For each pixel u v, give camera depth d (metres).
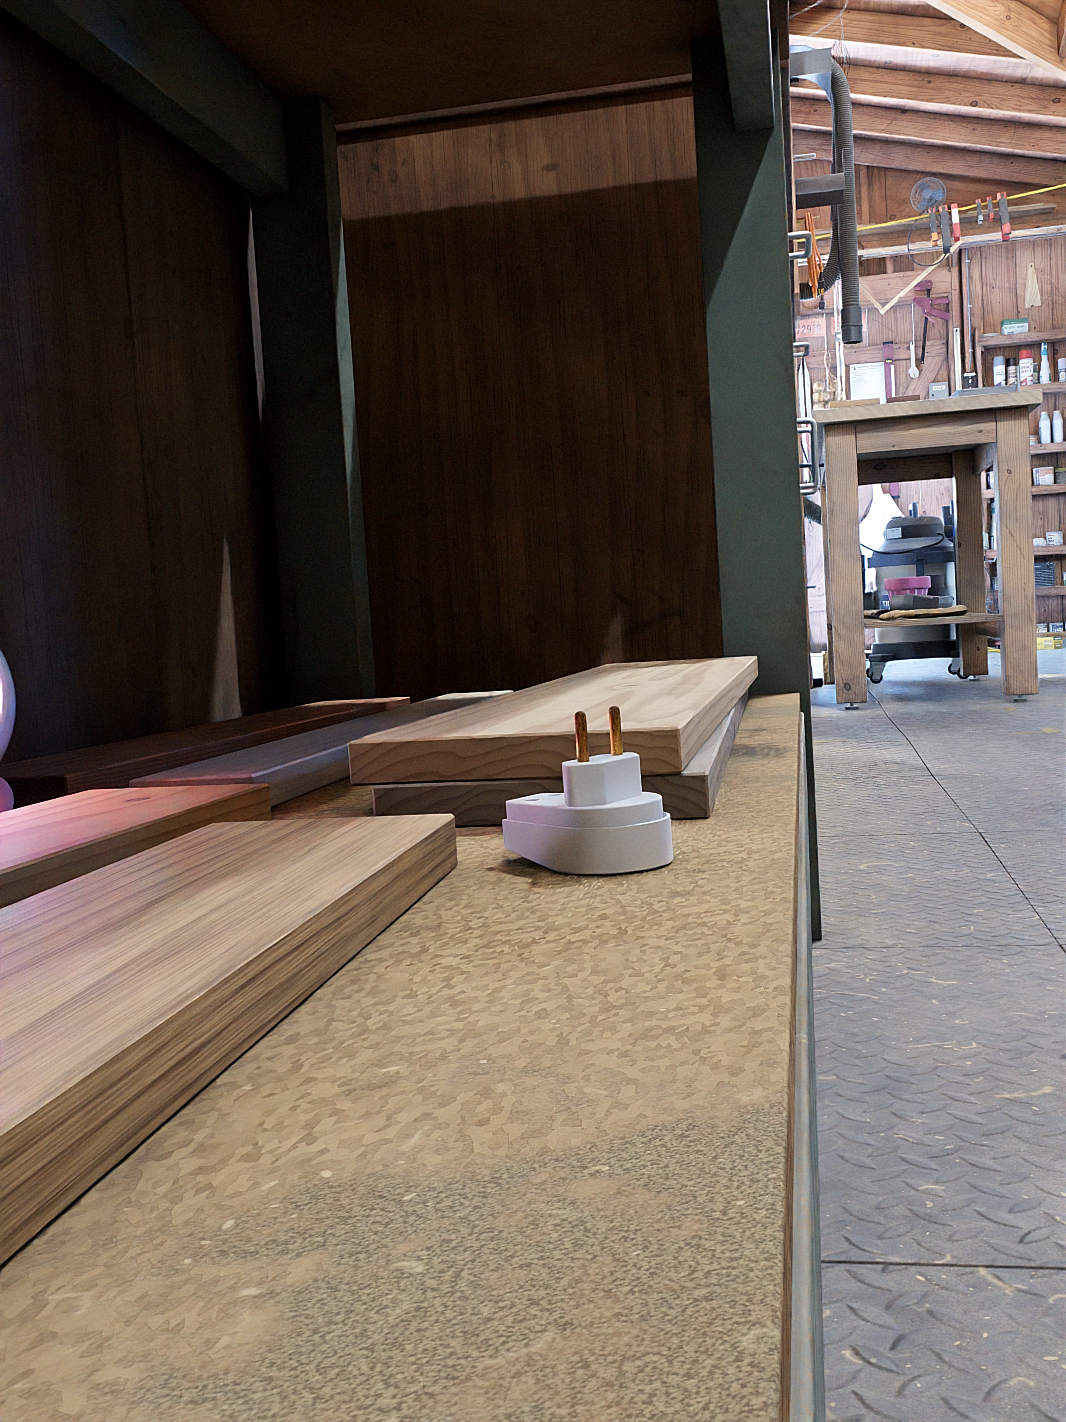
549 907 0.387
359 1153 0.214
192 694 1.184
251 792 0.573
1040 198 7.466
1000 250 7.529
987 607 7.566
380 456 1.477
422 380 1.460
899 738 3.019
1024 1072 0.886
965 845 1.694
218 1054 0.255
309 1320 0.163
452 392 1.455
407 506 1.475
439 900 0.407
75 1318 0.167
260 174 1.248
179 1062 0.238
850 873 1.566
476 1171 0.204
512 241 1.428
